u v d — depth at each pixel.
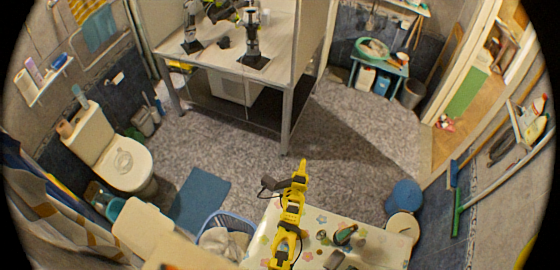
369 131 2.231
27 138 0.946
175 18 1.736
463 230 0.956
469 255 0.804
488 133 0.994
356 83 2.485
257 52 1.448
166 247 0.256
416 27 1.942
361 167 2.016
